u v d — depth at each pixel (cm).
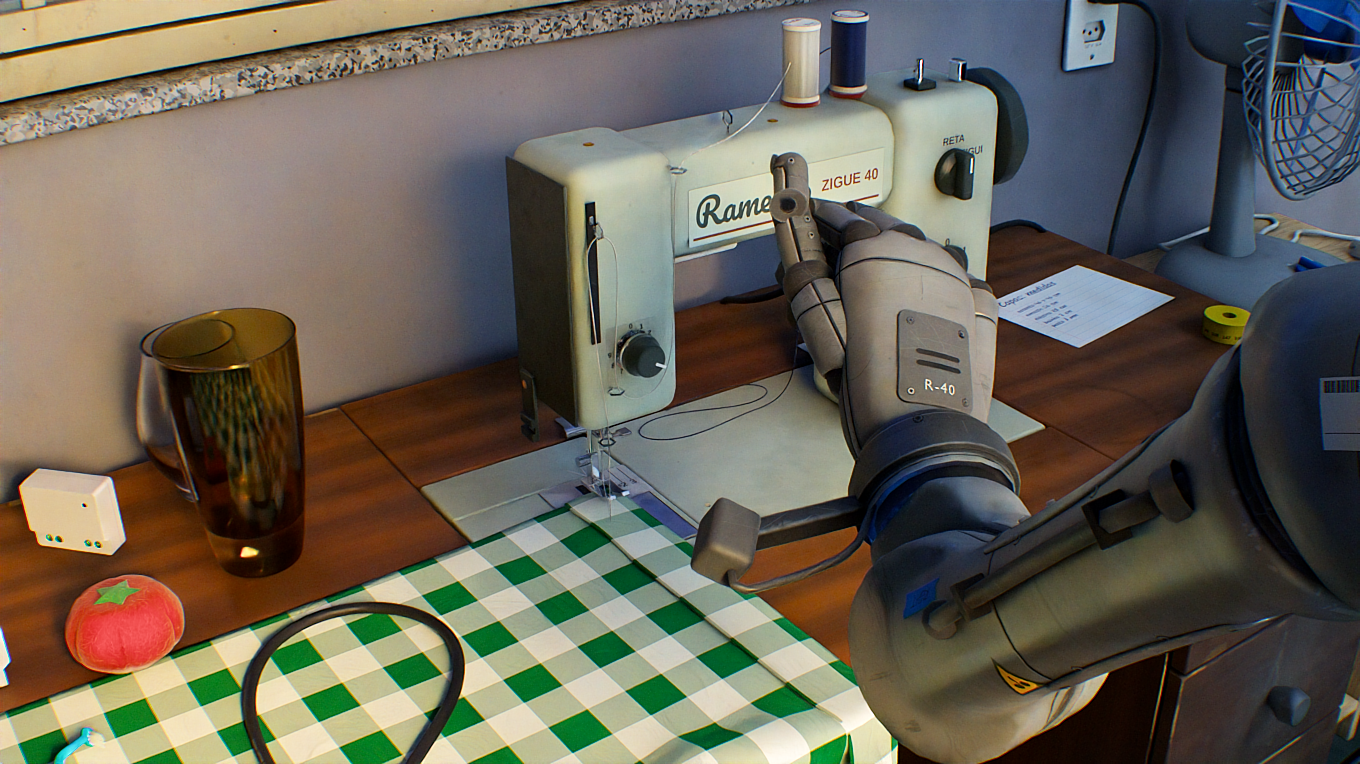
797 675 77.3
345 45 101.2
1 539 90.1
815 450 100.1
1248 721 110.2
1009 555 40.7
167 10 94.9
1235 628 32.4
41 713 74.1
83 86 93.7
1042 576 38.3
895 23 128.8
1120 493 33.5
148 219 97.3
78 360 98.0
